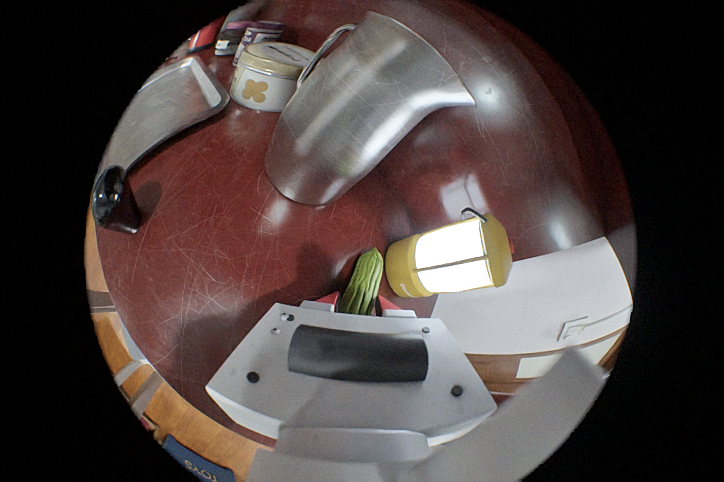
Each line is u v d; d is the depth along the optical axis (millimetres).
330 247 196
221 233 122
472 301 396
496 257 127
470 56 72
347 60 55
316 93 77
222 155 125
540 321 271
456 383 57
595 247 89
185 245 96
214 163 119
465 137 173
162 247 78
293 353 62
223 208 125
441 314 509
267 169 152
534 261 225
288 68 104
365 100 76
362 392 55
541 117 72
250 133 148
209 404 67
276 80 117
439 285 191
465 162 198
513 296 302
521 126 106
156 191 71
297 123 97
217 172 122
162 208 78
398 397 53
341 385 58
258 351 66
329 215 204
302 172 133
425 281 202
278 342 76
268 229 153
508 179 170
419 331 101
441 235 188
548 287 220
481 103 122
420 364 63
